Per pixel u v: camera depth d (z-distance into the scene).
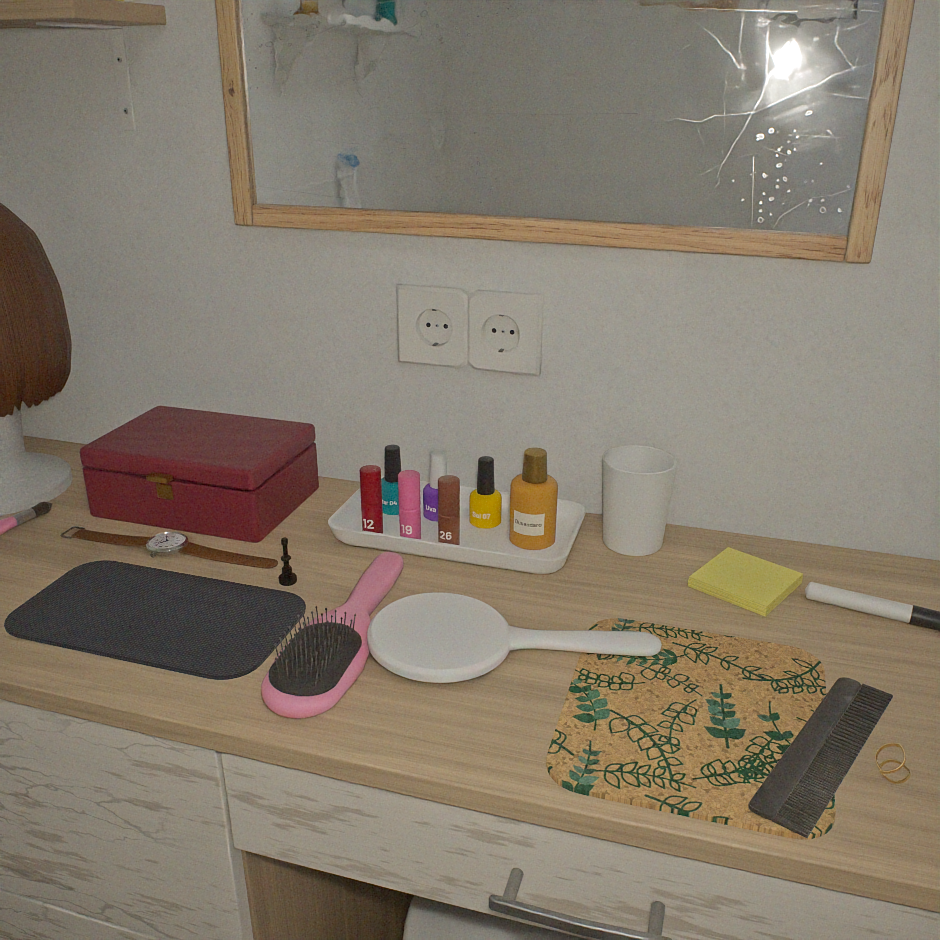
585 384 0.926
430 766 0.612
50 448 1.115
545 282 0.898
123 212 1.004
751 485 0.916
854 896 0.548
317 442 1.046
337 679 0.669
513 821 0.603
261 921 0.768
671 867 0.580
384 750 0.626
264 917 0.772
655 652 0.717
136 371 1.081
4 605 0.788
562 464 0.968
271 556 0.873
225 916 0.735
